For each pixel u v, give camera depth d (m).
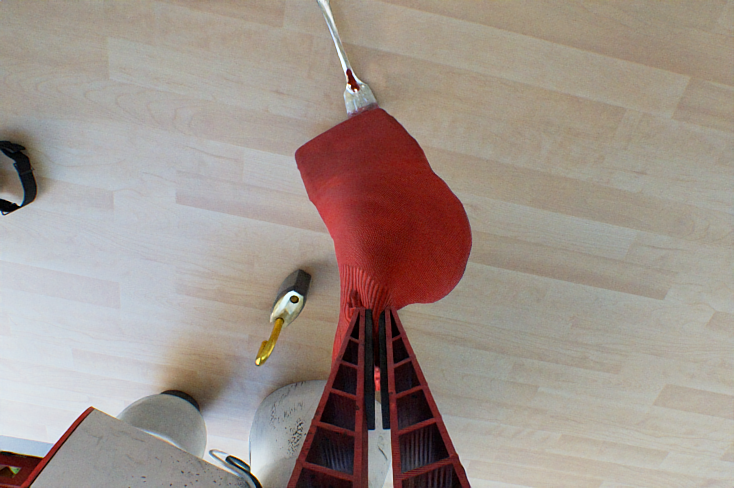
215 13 0.276
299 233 0.340
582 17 0.272
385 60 0.286
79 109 0.303
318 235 0.340
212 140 0.311
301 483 0.079
